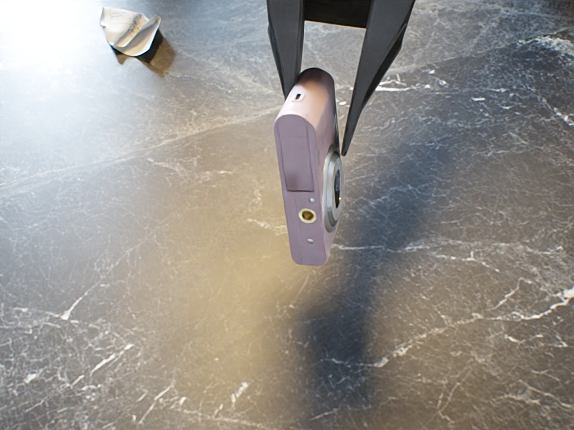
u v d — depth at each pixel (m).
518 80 0.669
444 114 0.650
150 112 0.657
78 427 0.511
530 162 0.621
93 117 0.655
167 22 0.716
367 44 0.371
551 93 0.661
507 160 0.623
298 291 0.562
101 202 0.608
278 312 0.553
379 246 0.582
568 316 0.548
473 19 0.711
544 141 0.633
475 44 0.694
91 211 0.603
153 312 0.555
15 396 0.523
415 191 0.608
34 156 0.634
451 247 0.580
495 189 0.608
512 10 0.716
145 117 0.654
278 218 0.597
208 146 0.636
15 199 0.611
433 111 0.652
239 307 0.556
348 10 0.412
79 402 0.520
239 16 0.719
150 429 0.509
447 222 0.592
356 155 0.628
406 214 0.597
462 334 0.542
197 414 0.514
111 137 0.643
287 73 0.385
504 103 0.655
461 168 0.619
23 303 0.561
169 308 0.557
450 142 0.634
